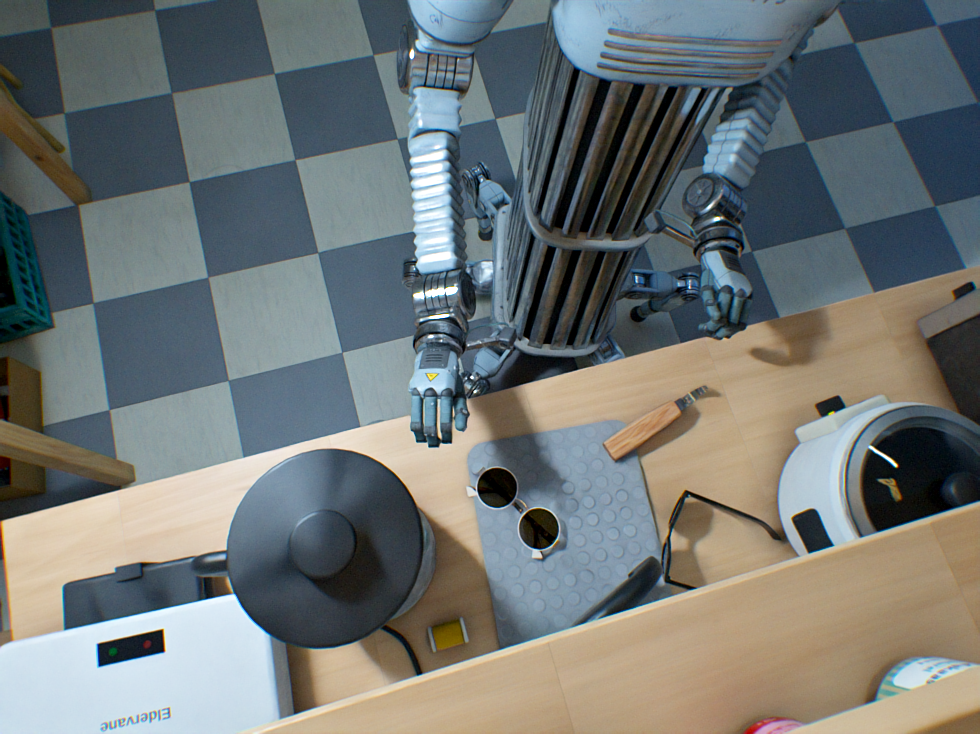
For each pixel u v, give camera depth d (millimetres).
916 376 994
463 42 842
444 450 923
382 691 420
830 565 456
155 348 1856
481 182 1773
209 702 744
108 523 873
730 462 943
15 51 2076
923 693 165
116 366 1837
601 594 881
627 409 954
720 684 431
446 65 902
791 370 985
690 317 1976
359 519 529
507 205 1724
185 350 1860
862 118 2197
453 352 843
